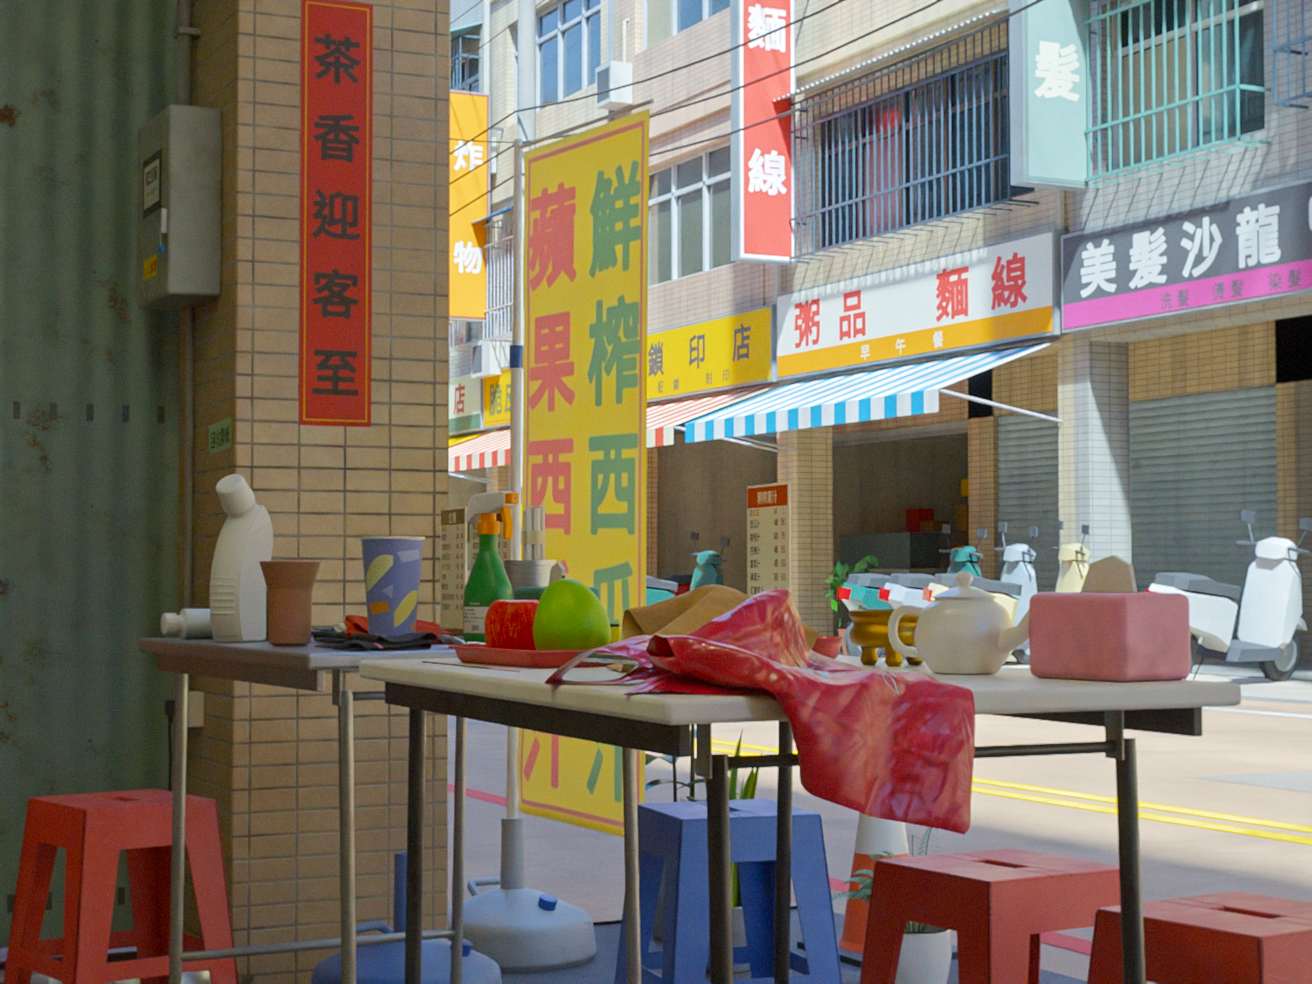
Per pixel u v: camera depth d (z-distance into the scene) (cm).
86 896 347.1
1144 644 202.6
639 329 415.1
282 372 420.5
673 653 188.3
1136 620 202.1
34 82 450.4
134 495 457.0
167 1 464.7
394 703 252.4
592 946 452.3
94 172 456.3
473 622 310.0
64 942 348.8
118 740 453.9
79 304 452.7
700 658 181.8
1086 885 273.7
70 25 454.4
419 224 434.5
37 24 450.9
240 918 412.7
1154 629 203.4
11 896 443.0
